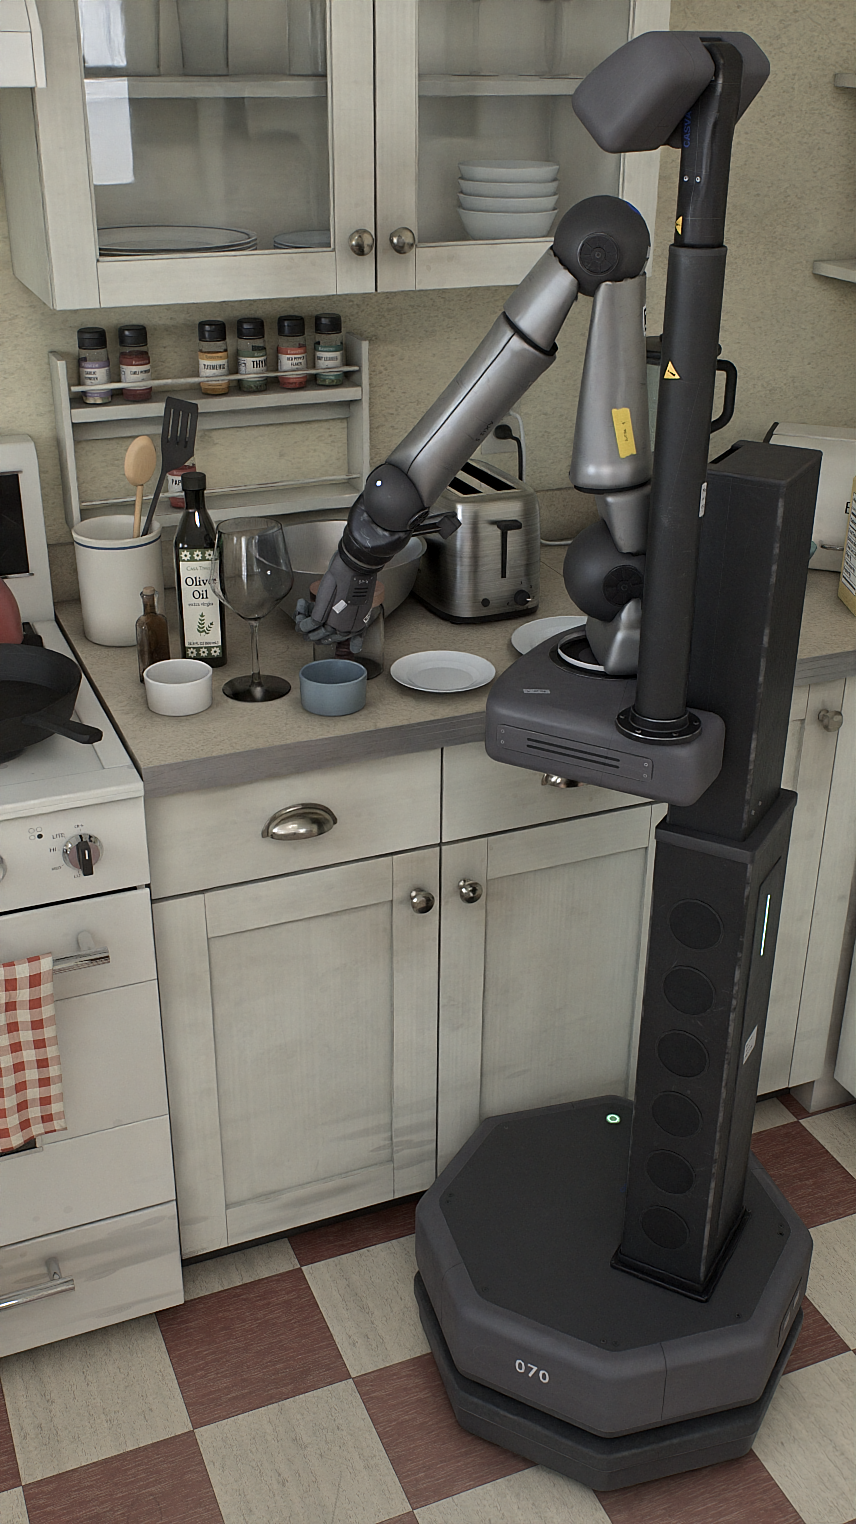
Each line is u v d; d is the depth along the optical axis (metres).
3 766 1.865
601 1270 1.988
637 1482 1.950
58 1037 1.920
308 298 2.330
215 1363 2.161
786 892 2.393
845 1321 2.244
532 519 2.250
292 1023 2.124
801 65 2.493
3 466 2.176
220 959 2.032
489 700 1.649
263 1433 2.055
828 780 2.327
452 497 2.224
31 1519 1.934
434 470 1.648
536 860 2.166
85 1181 2.031
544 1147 2.205
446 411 1.621
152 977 1.939
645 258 1.526
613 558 1.644
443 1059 2.253
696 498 1.446
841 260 2.659
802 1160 2.562
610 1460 1.903
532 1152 2.195
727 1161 1.898
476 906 2.157
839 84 2.512
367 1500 1.964
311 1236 2.389
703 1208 1.891
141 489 2.088
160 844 1.914
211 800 1.917
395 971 2.148
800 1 2.446
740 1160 1.972
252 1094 2.149
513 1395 1.942
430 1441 2.046
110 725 1.958
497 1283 1.966
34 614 2.284
